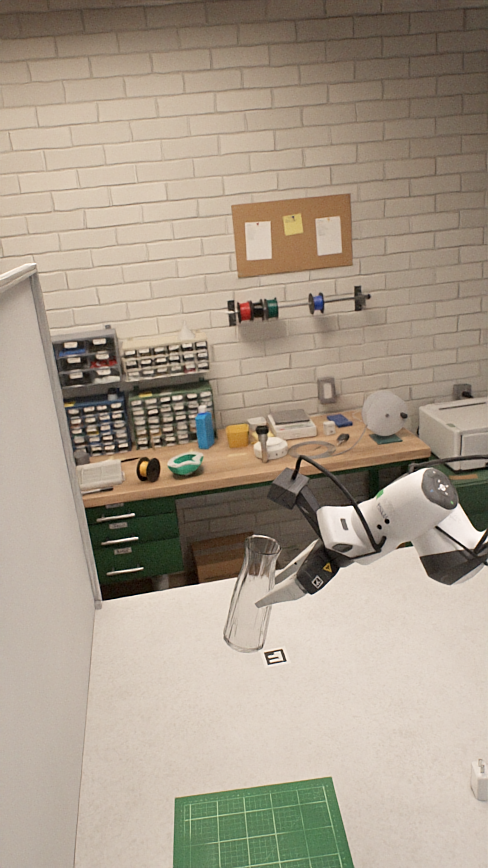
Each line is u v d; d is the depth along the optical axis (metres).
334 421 2.717
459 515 0.976
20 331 1.291
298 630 1.611
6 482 0.999
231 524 2.996
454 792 1.138
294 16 2.358
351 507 0.989
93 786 1.223
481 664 1.436
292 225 2.592
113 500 2.255
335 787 1.171
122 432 2.620
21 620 0.968
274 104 2.443
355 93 2.474
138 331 2.642
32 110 2.327
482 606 1.634
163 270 2.578
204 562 2.745
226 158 2.479
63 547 1.424
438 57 2.478
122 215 2.488
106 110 2.363
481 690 1.362
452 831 1.070
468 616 1.601
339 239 2.639
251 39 2.360
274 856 1.055
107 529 2.344
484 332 2.878
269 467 2.345
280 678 1.454
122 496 2.255
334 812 1.120
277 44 2.379
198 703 1.404
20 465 1.114
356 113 2.498
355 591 1.748
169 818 1.143
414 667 1.447
